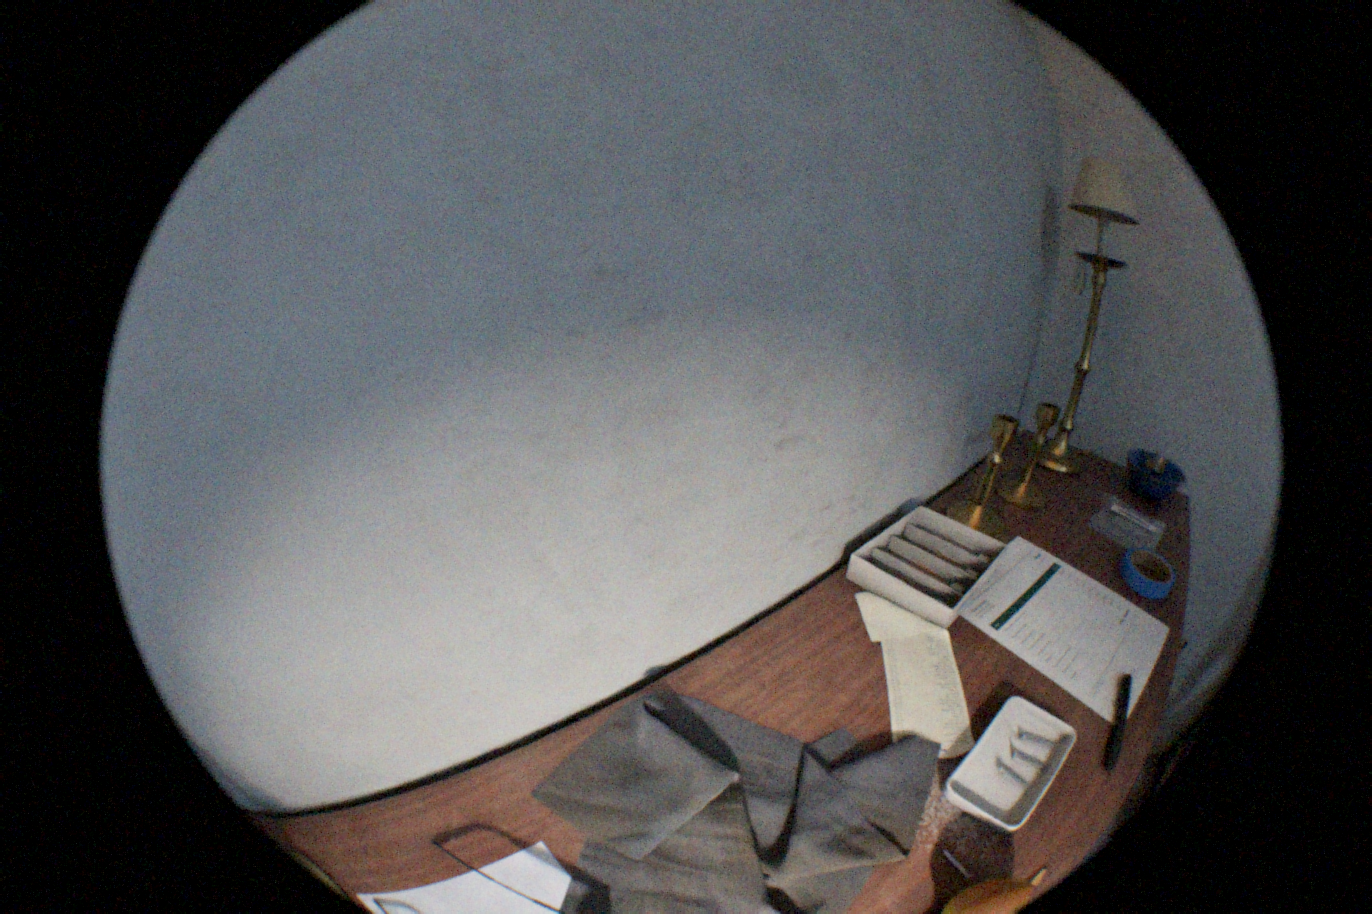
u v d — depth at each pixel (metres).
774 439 0.385
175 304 0.106
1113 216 0.549
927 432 0.588
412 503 0.223
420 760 0.285
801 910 0.188
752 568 0.446
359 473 0.199
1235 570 0.522
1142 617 0.381
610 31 0.170
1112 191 0.461
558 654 0.333
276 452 0.168
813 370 0.381
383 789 0.270
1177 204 0.456
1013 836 0.205
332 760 0.232
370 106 0.129
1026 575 0.490
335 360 0.173
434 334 0.198
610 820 0.265
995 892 0.127
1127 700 0.274
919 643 0.417
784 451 0.400
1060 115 0.596
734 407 0.341
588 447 0.279
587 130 0.195
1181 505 0.584
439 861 0.210
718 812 0.265
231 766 0.160
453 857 0.217
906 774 0.285
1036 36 0.456
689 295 0.278
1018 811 0.225
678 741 0.308
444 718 0.287
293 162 0.120
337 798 0.240
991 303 0.586
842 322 0.380
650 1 0.168
